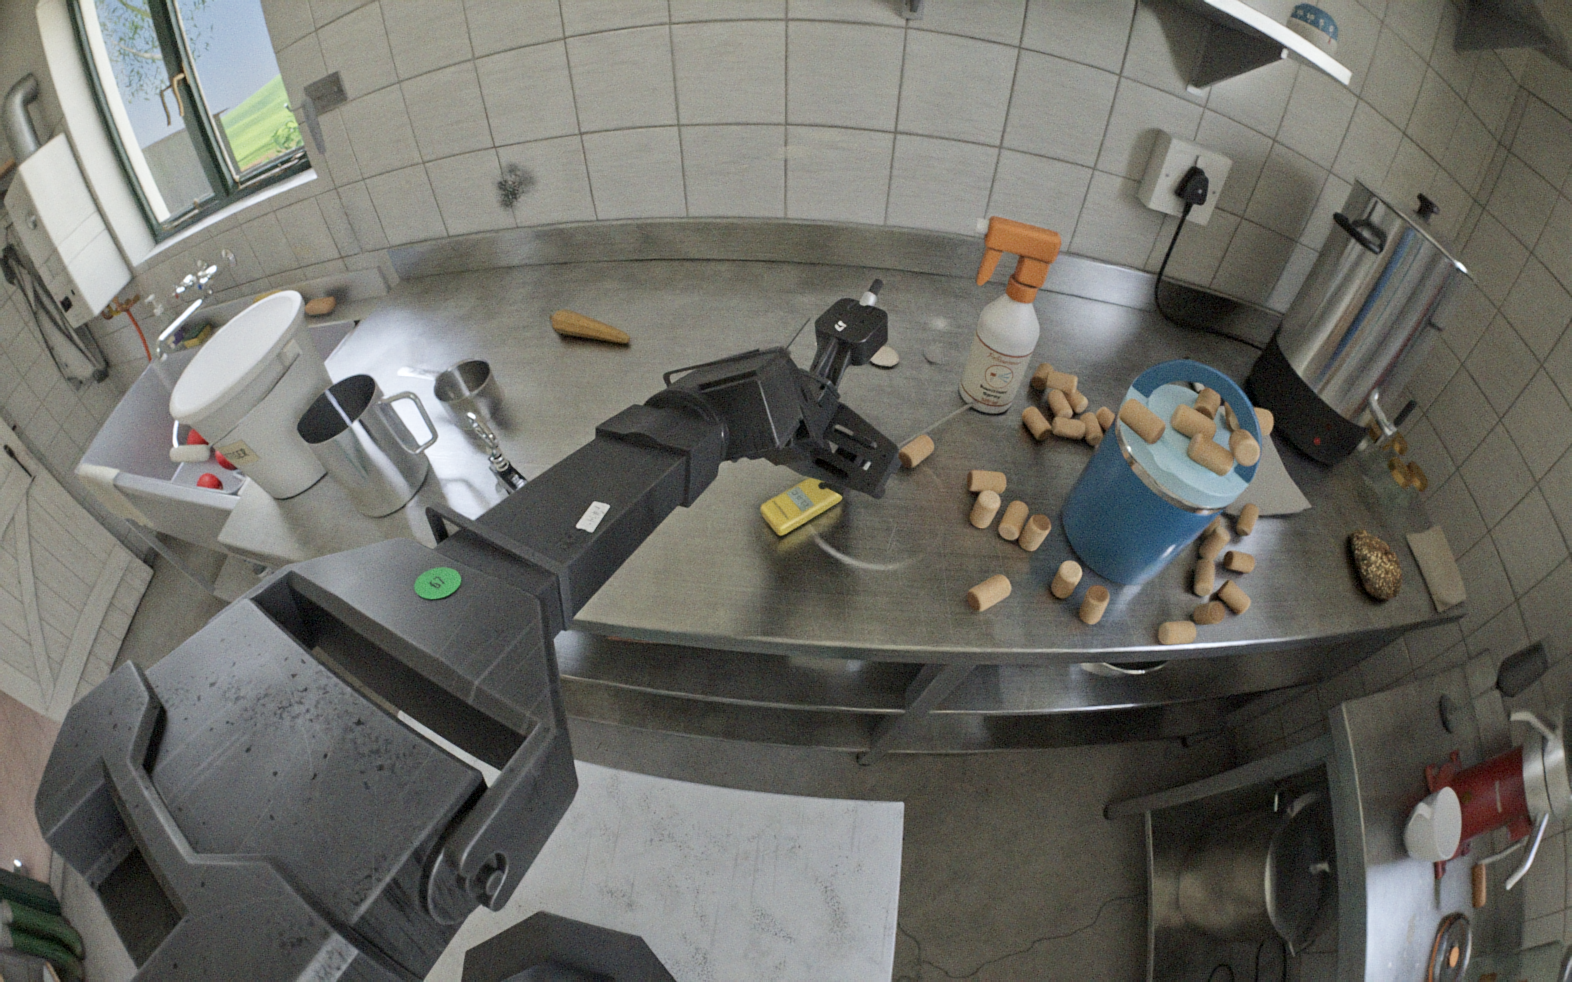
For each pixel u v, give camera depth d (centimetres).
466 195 72.8
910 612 45.6
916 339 68.1
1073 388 58.4
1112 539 43.6
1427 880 23.6
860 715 106.1
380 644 9.9
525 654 10.5
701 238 77.1
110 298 65.9
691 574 47.8
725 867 35.9
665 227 75.8
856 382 62.9
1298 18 25.3
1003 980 83.3
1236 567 45.6
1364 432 49.2
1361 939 24.2
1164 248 68.9
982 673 77.4
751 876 35.5
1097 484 44.0
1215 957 63.6
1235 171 54.6
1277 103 43.3
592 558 15.6
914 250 75.5
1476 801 21.9
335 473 44.6
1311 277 49.3
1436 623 40.3
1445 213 39.2
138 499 71.2
